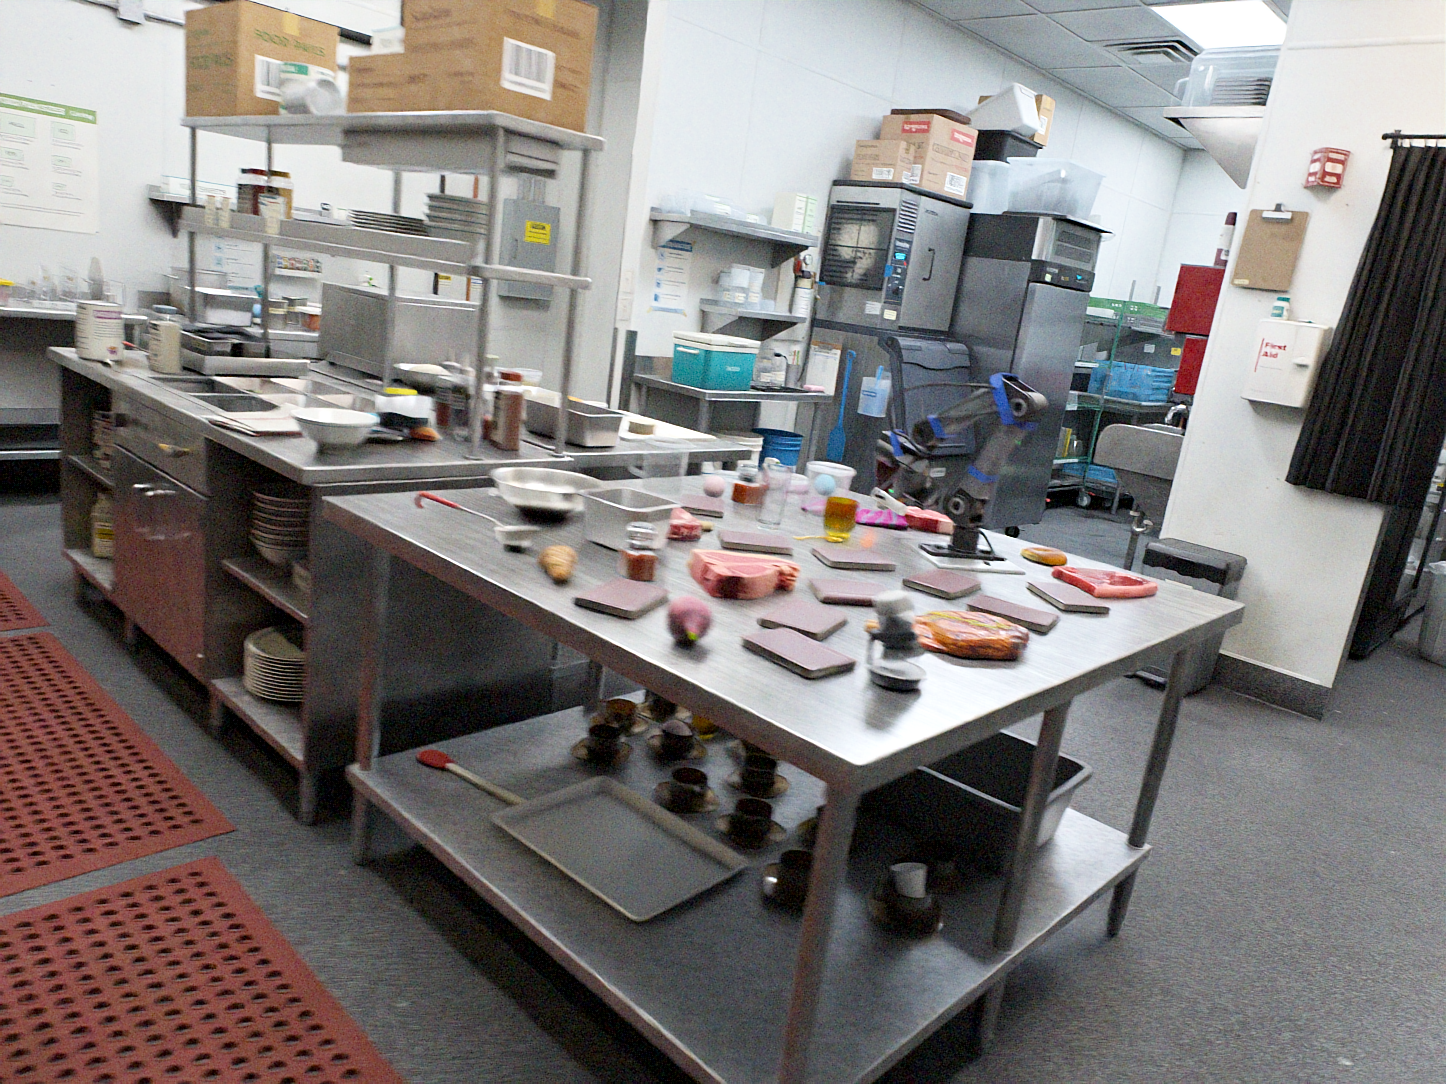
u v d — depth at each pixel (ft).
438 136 8.559
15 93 15.090
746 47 17.217
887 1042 5.506
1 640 10.667
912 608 4.901
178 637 9.399
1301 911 8.937
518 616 5.591
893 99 20.327
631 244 16.834
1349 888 9.450
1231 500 14.326
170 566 9.380
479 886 6.479
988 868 7.362
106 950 6.460
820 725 4.401
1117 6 18.516
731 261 18.283
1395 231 12.494
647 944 6.041
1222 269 14.476
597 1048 6.257
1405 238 12.422
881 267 18.966
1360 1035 7.372
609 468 10.437
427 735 8.652
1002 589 7.075
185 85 11.476
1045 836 7.759
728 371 16.572
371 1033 6.130
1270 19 18.004
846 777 4.125
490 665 8.942
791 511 8.678
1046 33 20.805
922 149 19.046
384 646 8.116
